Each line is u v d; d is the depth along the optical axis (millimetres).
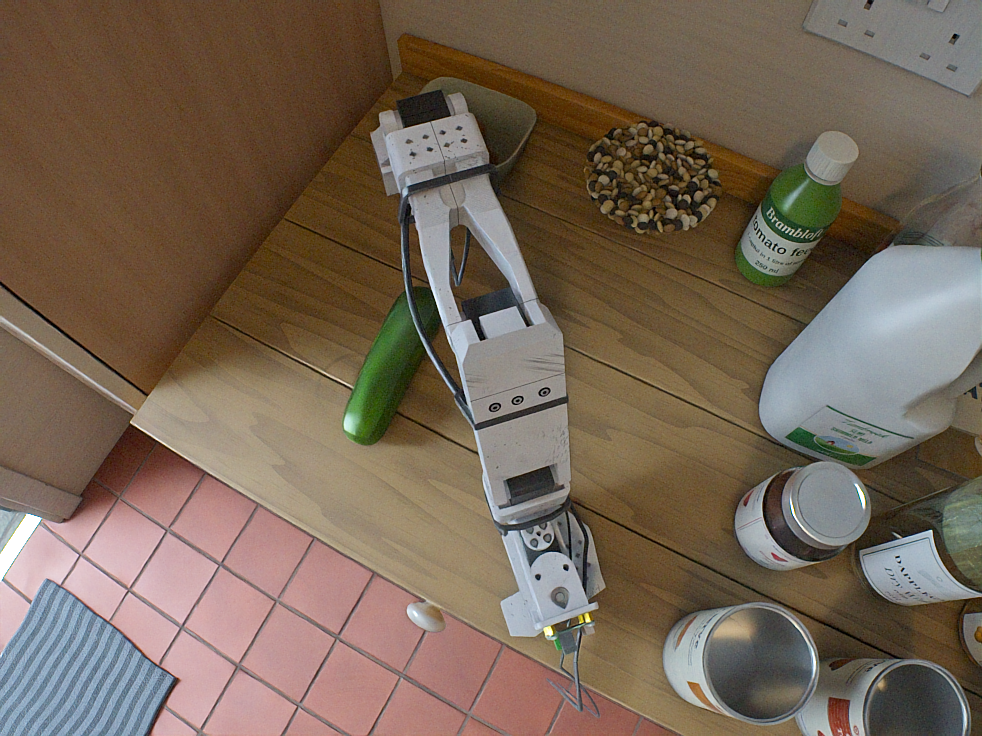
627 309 599
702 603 493
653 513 523
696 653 396
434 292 346
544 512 449
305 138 670
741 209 644
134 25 418
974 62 420
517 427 352
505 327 311
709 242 628
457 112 368
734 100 573
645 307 599
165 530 1369
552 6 580
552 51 627
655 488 531
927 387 381
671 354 580
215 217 595
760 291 605
